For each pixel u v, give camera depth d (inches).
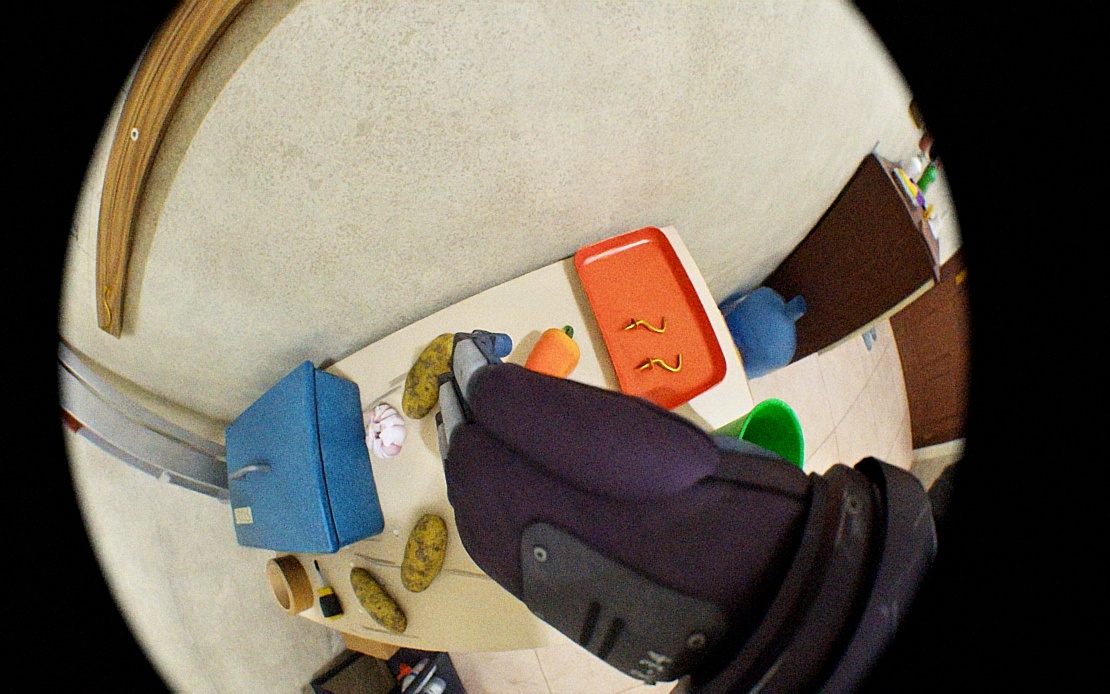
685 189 10.22
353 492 9.50
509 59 4.55
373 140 5.38
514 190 8.72
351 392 11.97
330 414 9.95
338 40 2.62
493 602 8.83
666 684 20.67
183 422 11.53
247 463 8.92
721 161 8.55
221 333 7.76
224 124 2.28
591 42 4.27
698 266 18.52
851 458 20.85
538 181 8.61
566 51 4.51
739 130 6.74
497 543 2.03
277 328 9.83
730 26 2.70
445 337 11.31
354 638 23.99
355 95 4.05
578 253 11.54
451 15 3.16
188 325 5.88
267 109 2.92
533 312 11.99
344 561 10.42
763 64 3.43
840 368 26.85
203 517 13.09
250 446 9.12
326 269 8.57
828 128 4.48
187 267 4.19
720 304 32.15
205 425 14.19
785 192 10.69
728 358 9.51
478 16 3.34
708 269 19.62
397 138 5.65
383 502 10.99
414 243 9.42
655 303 10.80
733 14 2.23
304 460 8.04
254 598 14.76
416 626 8.86
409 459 11.33
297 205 5.77
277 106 3.05
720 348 9.03
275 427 8.88
